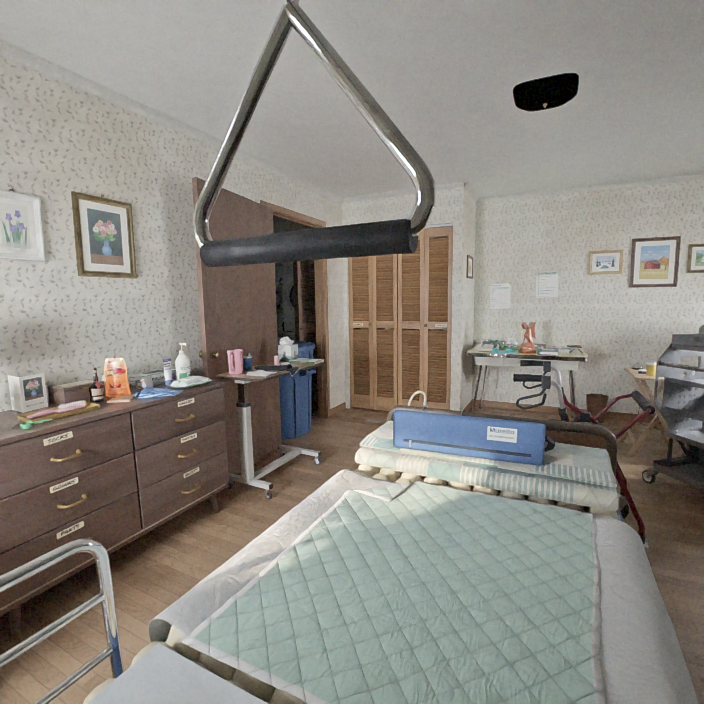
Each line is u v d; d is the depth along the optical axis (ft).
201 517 7.625
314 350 14.583
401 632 2.293
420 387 14.132
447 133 8.799
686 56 5.828
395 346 14.366
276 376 8.239
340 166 10.914
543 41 5.574
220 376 8.273
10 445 4.490
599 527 3.286
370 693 1.921
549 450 4.287
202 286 8.061
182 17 4.996
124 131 7.062
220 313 8.639
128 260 7.259
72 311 6.444
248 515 7.693
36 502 4.752
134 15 4.916
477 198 14.344
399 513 3.625
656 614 2.342
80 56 5.701
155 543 6.775
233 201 8.948
